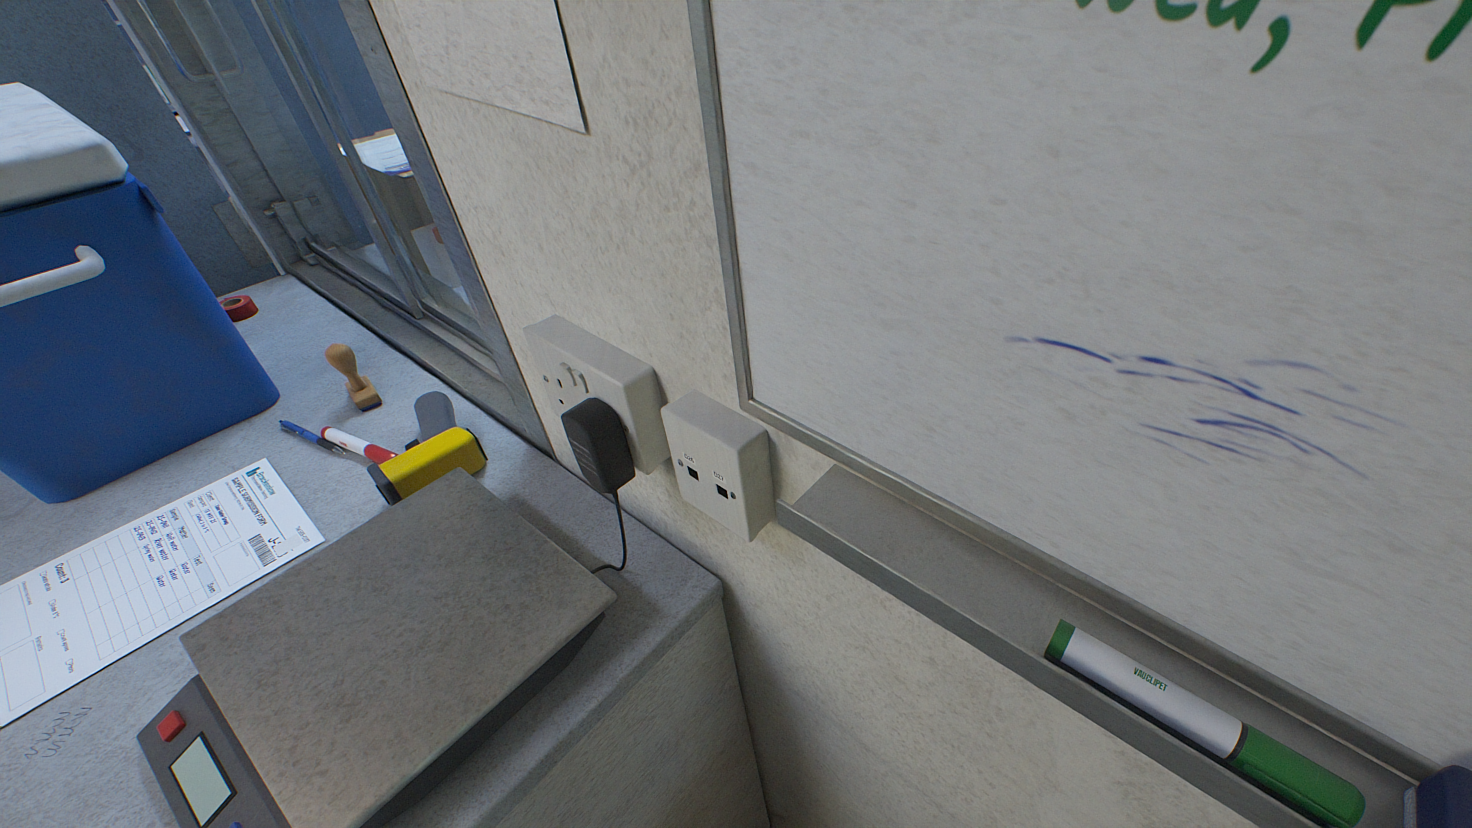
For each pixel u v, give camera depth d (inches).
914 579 12.01
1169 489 9.54
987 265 9.34
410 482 25.07
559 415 21.88
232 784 16.76
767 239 11.87
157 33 30.98
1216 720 9.41
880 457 13.44
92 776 17.96
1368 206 6.26
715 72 10.36
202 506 25.59
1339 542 8.36
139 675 20.25
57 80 31.39
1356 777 9.55
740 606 24.78
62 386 24.03
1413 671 8.70
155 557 23.68
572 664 21.06
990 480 11.80
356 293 37.73
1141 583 10.92
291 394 31.24
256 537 24.51
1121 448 9.67
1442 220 5.97
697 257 14.26
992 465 11.56
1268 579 9.34
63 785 17.75
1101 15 6.76
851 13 8.45
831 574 18.74
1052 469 10.74
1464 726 8.66
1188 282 7.74
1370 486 7.73
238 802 16.48
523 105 14.93
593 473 19.37
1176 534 9.91
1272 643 9.92
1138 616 11.20
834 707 24.60
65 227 22.37
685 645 23.84
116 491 26.14
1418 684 8.76
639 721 23.21
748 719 33.18
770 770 36.34
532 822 20.06
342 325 36.07
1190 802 14.23
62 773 17.99
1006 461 11.29
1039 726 16.36
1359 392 7.24
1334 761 9.72
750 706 31.61
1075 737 15.63
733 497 17.04
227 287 40.57
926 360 11.12
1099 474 10.19
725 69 10.25
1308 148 6.30
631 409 18.20
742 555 21.94
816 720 26.72
